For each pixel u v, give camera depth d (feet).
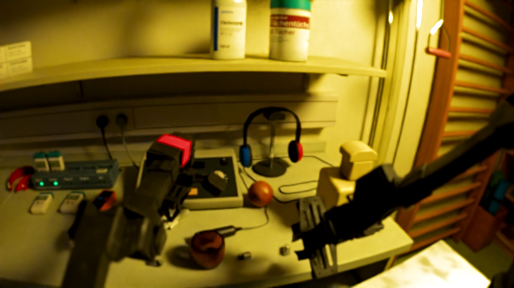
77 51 2.529
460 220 5.457
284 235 2.139
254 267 1.808
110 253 0.743
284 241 2.072
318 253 1.428
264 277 1.723
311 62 2.329
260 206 2.438
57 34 2.381
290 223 2.284
